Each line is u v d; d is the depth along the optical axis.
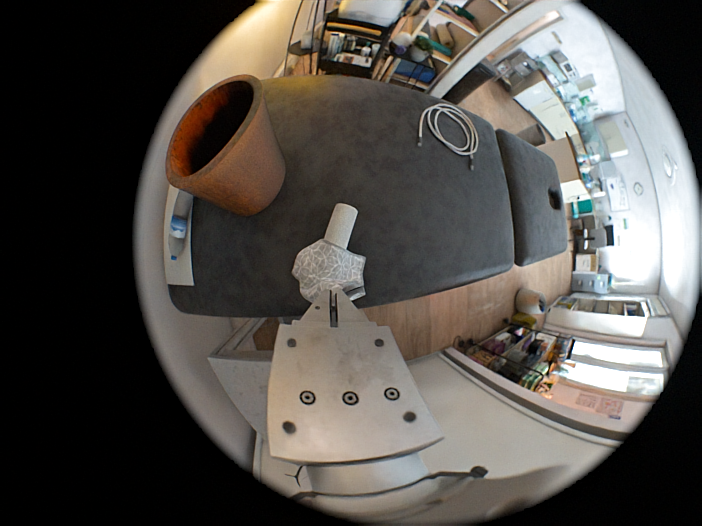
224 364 0.136
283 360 0.059
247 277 0.229
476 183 0.517
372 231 0.360
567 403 0.657
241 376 0.154
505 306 1.711
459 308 1.390
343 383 0.063
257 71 0.363
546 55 1.305
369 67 0.595
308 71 0.813
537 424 0.374
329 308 0.137
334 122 0.321
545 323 2.322
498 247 0.553
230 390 0.121
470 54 0.771
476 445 0.370
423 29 0.691
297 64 0.745
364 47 0.603
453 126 0.492
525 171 0.681
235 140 0.092
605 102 1.545
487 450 0.324
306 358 0.068
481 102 1.798
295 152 0.282
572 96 2.021
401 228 0.391
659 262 1.150
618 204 2.331
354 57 0.564
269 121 0.147
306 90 0.278
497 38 0.558
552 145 1.469
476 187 0.515
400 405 0.059
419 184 0.418
